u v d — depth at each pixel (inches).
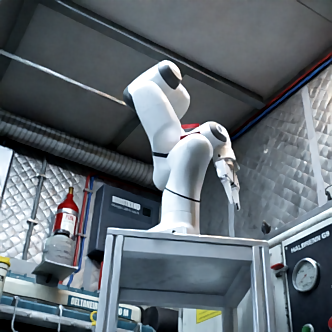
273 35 93.22
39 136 109.32
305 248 53.51
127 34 92.54
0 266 68.13
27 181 110.16
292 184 91.05
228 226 104.57
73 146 112.75
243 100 104.34
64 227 103.88
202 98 108.72
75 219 106.67
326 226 51.91
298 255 54.09
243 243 45.79
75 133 121.15
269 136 102.45
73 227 105.29
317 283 50.35
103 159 116.04
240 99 104.11
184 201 54.03
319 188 84.44
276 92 105.58
